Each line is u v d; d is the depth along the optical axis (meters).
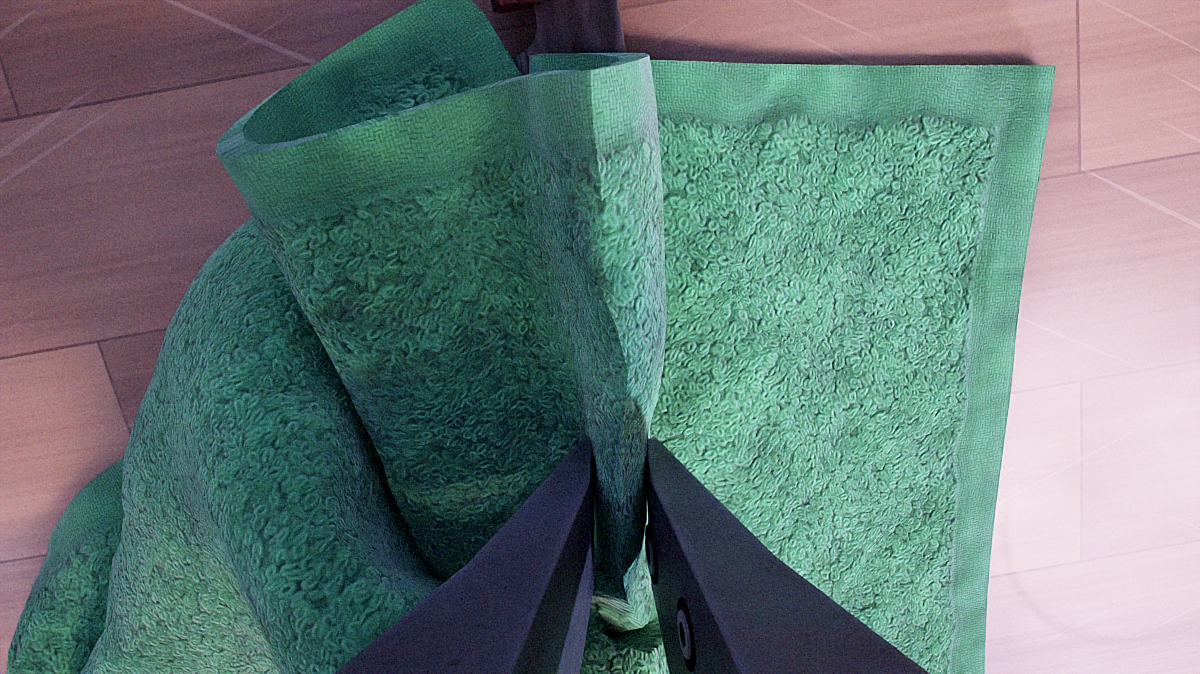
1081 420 0.163
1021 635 0.176
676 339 0.134
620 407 0.104
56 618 0.147
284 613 0.102
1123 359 0.159
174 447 0.124
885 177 0.143
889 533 0.156
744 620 0.077
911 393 0.152
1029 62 0.143
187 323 0.123
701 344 0.135
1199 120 0.147
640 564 0.120
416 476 0.126
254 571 0.105
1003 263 0.149
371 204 0.106
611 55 0.110
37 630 0.146
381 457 0.124
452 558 0.138
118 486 0.153
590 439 0.123
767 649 0.073
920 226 0.146
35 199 0.143
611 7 0.129
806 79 0.137
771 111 0.136
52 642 0.146
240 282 0.123
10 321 0.149
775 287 0.140
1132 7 0.141
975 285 0.150
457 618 0.079
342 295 0.109
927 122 0.141
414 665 0.072
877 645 0.073
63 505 0.160
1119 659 0.179
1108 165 0.149
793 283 0.141
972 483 0.159
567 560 0.095
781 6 0.139
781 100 0.136
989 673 0.179
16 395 0.153
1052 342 0.158
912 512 0.157
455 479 0.128
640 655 0.116
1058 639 0.177
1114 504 0.168
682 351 0.134
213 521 0.110
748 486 0.142
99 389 0.153
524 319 0.119
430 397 0.120
